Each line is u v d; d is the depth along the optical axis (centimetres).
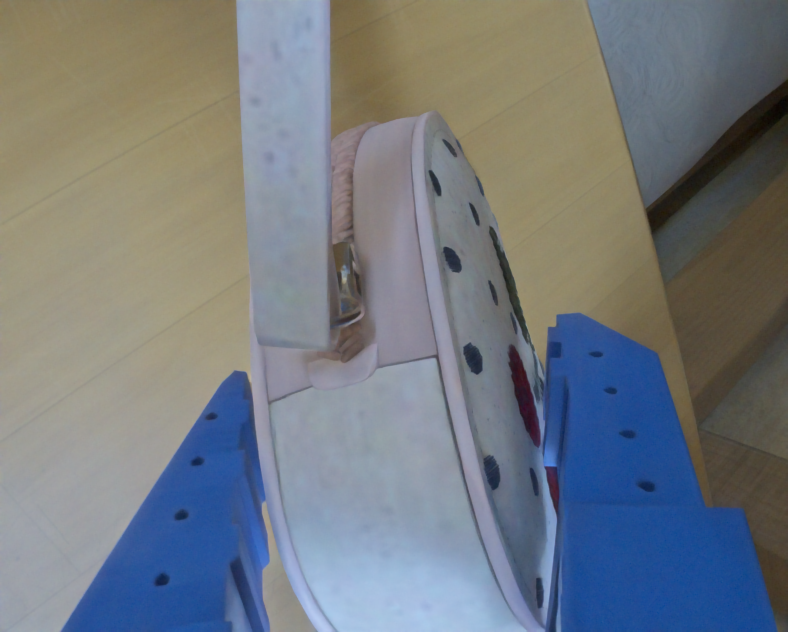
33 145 14.9
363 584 8.9
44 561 16.8
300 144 6.8
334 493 8.7
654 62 56.2
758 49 64.2
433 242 9.5
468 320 9.6
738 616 5.2
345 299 8.7
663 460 8.2
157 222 16.9
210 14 16.5
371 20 19.0
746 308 56.3
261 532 9.4
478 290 10.3
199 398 18.4
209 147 17.2
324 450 8.8
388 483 8.5
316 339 7.6
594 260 25.9
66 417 16.5
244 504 8.9
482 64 21.3
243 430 9.8
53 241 15.6
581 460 8.3
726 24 58.1
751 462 40.9
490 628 9.0
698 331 56.4
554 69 23.0
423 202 9.9
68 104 15.2
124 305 16.8
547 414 10.6
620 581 5.6
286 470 9.1
